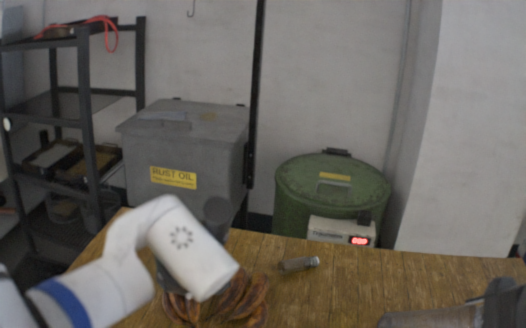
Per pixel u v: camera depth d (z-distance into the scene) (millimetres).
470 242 1476
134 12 1764
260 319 701
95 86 1979
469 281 844
